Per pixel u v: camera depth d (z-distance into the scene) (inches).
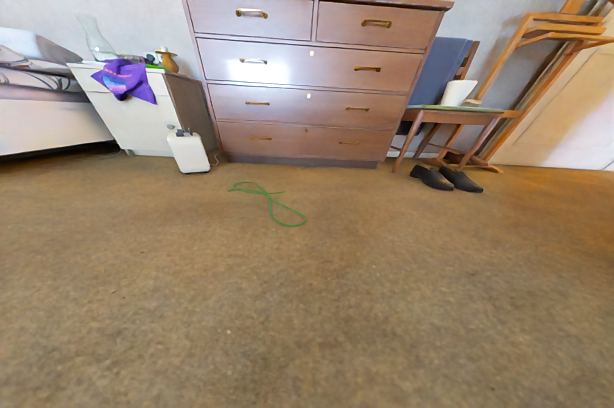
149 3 36.47
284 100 33.63
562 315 12.39
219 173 35.61
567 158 54.08
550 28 31.15
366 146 39.84
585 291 14.31
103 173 32.38
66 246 15.85
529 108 41.40
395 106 34.50
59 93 33.88
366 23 26.83
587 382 9.19
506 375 9.28
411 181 37.20
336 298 12.68
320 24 26.92
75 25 38.47
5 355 8.98
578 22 32.69
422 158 57.03
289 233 19.18
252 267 14.79
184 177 32.63
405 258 16.65
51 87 31.19
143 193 25.98
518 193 33.96
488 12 37.78
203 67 30.23
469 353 10.07
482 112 34.21
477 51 41.99
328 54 29.25
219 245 16.96
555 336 11.12
